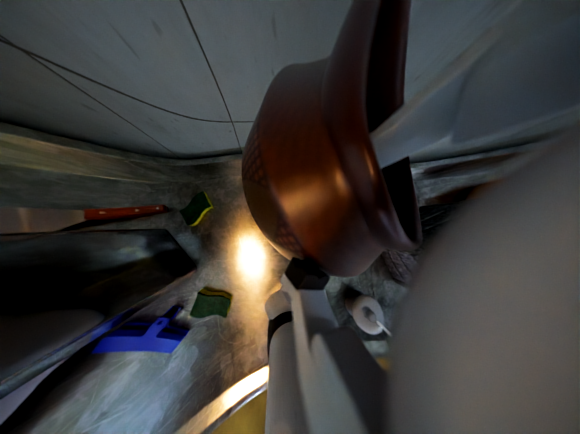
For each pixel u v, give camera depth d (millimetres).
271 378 170
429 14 153
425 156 387
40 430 292
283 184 52
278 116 53
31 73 199
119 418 298
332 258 62
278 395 151
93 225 321
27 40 175
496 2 167
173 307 315
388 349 383
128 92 186
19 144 264
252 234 374
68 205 323
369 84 90
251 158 60
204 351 315
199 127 214
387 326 397
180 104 183
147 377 303
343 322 377
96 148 256
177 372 308
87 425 295
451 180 517
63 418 294
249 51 140
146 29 144
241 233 370
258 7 127
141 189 341
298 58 145
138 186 341
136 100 192
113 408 298
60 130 266
